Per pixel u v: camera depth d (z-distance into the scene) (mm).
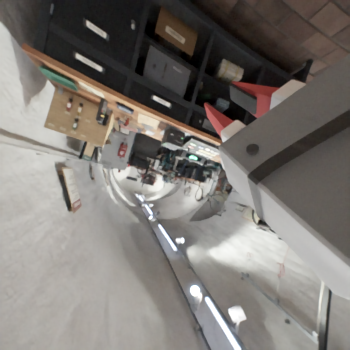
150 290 2438
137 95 1131
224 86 1401
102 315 1409
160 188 14896
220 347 2220
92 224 2220
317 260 83
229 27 1491
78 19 1022
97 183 3648
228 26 1486
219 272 3700
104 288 1633
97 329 1285
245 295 3151
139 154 11428
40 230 1098
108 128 1351
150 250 3822
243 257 4071
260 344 2405
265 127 94
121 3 1089
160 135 1602
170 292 2714
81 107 1286
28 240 967
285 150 80
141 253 3381
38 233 1075
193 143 1366
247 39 1542
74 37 1016
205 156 1567
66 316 1086
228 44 1361
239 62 1482
